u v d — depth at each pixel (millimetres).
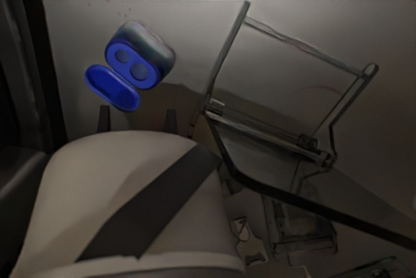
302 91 207
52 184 95
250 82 206
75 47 200
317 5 175
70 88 218
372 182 251
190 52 196
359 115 215
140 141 103
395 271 318
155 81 164
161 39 193
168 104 220
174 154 104
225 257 79
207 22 185
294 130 226
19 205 186
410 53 188
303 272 333
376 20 178
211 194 105
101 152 98
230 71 202
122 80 164
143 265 65
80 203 86
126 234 68
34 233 86
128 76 162
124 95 162
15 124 195
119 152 98
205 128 230
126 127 235
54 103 226
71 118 233
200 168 100
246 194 269
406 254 301
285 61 196
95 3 183
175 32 190
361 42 186
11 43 166
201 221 92
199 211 95
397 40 184
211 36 189
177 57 199
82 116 231
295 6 177
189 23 186
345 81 201
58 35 196
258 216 285
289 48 191
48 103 226
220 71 202
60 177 95
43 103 198
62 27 192
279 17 181
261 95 211
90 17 188
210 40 191
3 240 177
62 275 64
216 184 112
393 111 212
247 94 211
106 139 103
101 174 92
